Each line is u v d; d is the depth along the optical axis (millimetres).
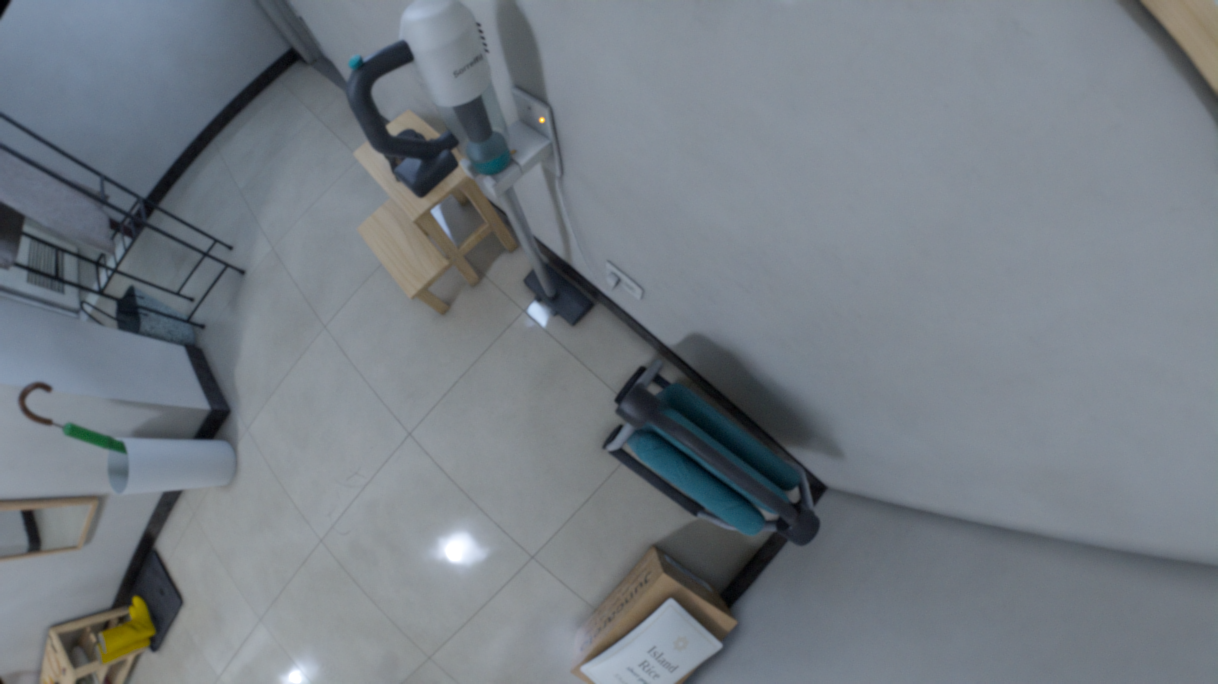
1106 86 84
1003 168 168
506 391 1218
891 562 627
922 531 613
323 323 1260
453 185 833
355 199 1379
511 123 652
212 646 930
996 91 139
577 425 1198
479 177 1118
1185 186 73
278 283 1296
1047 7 83
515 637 1041
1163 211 91
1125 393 167
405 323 1263
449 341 1251
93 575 699
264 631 979
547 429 1194
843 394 580
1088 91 94
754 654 737
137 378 797
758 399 925
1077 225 146
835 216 327
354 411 1192
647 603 856
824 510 991
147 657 852
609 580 1092
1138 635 148
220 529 1062
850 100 223
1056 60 98
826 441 794
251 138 1493
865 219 301
